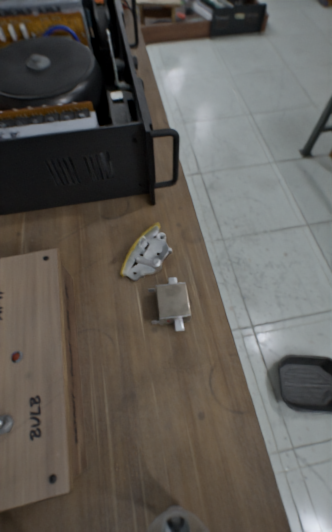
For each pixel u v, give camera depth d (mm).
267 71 2120
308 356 1101
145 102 384
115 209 465
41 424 255
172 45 2285
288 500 959
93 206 468
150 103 592
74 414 296
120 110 391
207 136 1790
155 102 594
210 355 359
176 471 304
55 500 292
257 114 1890
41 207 452
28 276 322
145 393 339
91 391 340
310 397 1101
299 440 1039
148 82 626
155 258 403
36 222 453
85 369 351
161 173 502
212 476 302
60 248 431
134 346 364
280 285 1322
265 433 1049
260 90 2012
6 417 254
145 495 294
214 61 2180
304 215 1508
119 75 592
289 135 1796
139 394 338
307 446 1030
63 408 260
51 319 299
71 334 345
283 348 1190
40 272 324
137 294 397
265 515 287
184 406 332
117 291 399
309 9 2571
